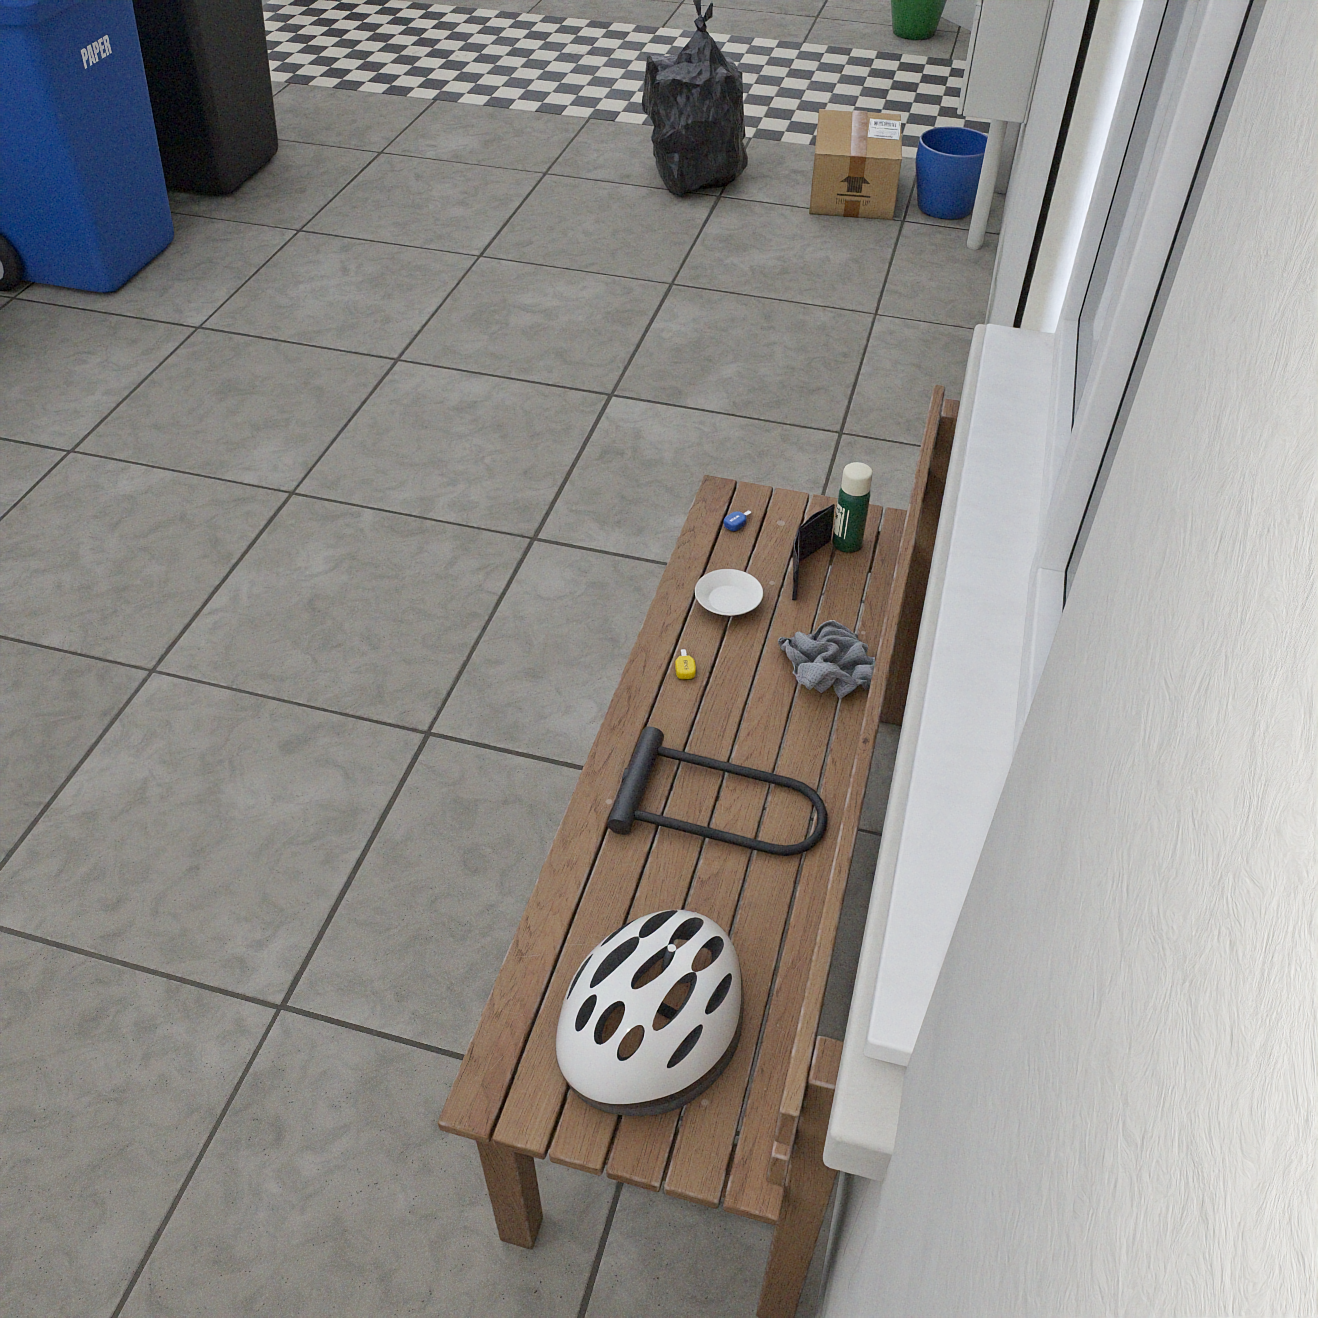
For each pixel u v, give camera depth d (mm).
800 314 3480
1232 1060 251
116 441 3023
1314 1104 206
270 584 2658
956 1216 580
